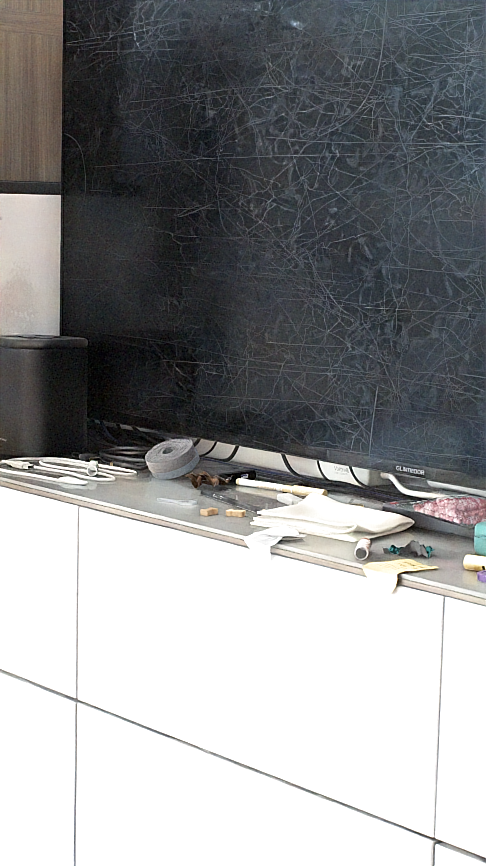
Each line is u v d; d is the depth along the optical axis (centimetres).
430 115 196.6
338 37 206.8
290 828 183.3
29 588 217.6
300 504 197.5
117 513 202.8
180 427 234.9
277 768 184.1
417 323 200.5
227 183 224.0
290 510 193.9
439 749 166.0
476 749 162.4
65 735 214.0
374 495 211.5
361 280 206.9
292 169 214.5
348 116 206.5
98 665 207.6
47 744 217.2
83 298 249.7
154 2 232.5
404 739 169.5
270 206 218.1
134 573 200.8
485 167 191.0
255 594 184.7
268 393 221.0
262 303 220.6
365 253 206.0
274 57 215.5
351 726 175.0
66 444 239.1
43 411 235.7
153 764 200.7
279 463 232.3
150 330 238.5
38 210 251.1
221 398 228.1
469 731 162.9
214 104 224.8
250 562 184.9
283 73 214.5
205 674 192.2
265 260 219.5
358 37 204.3
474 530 186.3
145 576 199.2
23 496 217.1
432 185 197.1
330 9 207.4
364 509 194.3
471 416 195.3
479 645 161.1
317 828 180.0
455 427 197.2
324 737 178.2
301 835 182.0
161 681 198.4
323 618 177.0
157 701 199.2
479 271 192.8
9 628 221.8
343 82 206.7
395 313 203.0
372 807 173.6
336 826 177.8
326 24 208.1
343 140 207.4
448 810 165.7
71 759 213.4
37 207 250.9
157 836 201.2
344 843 177.1
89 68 244.6
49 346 235.2
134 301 240.7
